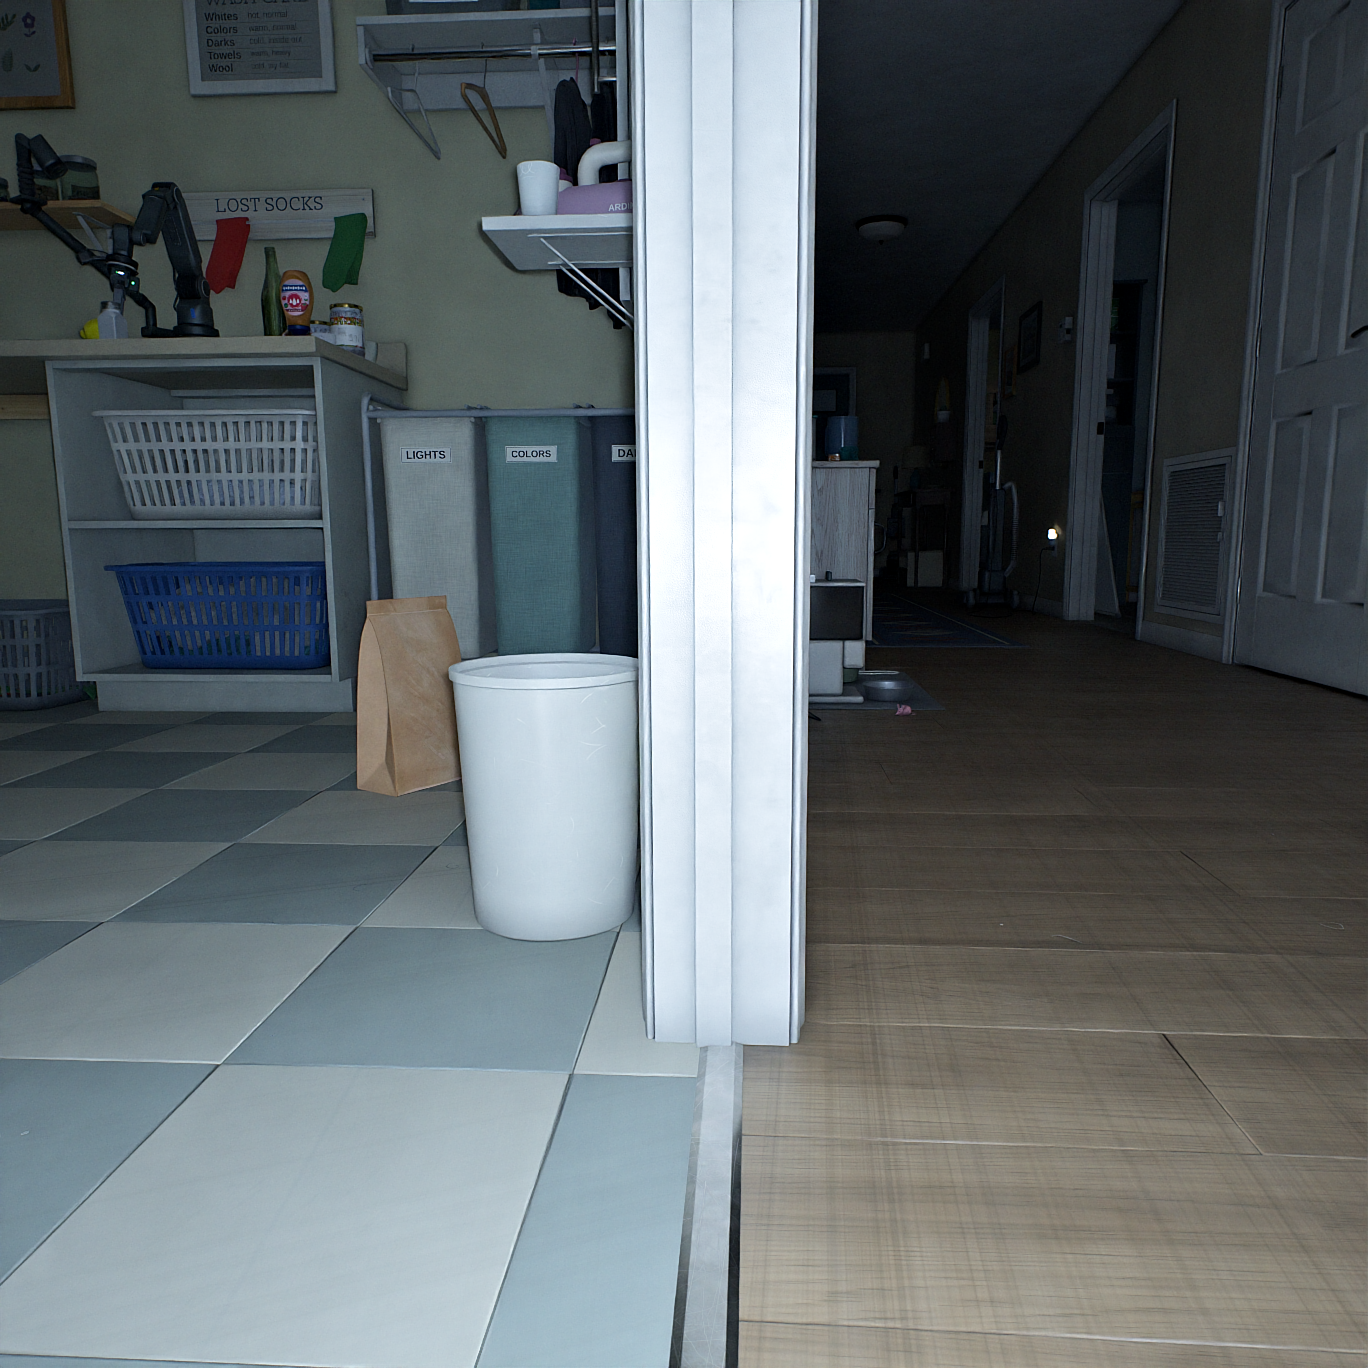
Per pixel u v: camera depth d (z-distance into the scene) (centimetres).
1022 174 568.1
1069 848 144.7
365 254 291.6
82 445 254.8
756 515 82.6
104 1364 55.8
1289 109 310.0
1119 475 604.7
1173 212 393.4
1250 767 193.6
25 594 313.7
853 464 321.2
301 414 248.6
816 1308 59.3
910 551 825.4
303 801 172.8
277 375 267.0
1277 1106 79.9
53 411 245.5
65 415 248.5
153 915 121.3
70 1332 58.1
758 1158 73.4
